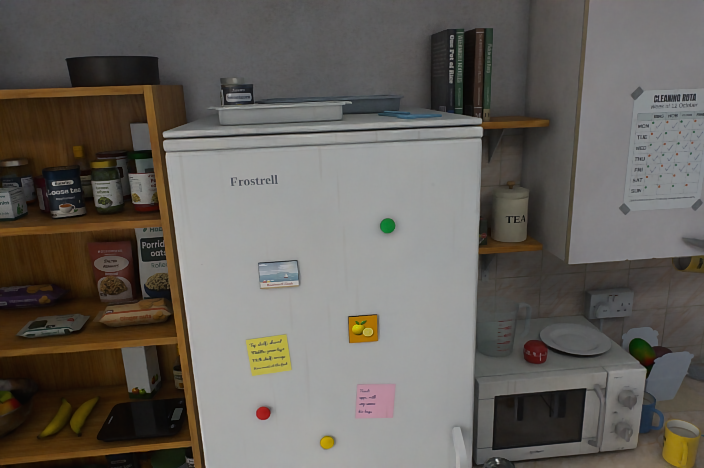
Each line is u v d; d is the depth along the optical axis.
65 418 1.456
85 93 1.127
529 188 1.578
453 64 1.351
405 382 1.051
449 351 1.043
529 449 1.405
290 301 0.980
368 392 1.047
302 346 1.006
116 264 1.512
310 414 1.048
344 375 1.033
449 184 0.953
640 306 1.800
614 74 1.258
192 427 1.366
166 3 1.400
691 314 1.831
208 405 1.018
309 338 1.004
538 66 1.472
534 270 1.721
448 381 1.061
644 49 1.249
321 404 1.044
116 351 1.631
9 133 1.433
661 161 1.329
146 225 1.222
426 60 1.511
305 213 0.938
